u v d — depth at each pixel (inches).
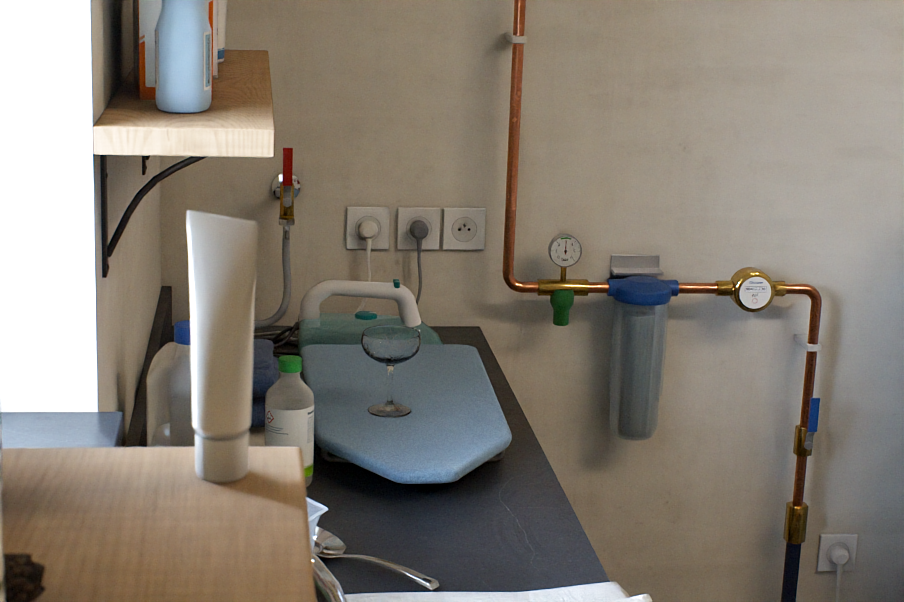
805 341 128.35
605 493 132.17
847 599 137.29
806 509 130.83
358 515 87.91
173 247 122.88
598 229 126.55
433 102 122.52
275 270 124.27
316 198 123.26
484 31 121.64
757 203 127.58
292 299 125.00
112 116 72.59
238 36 119.56
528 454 98.51
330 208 123.59
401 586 79.12
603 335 128.77
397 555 82.80
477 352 112.90
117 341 83.22
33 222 70.19
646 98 124.41
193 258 28.27
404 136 122.89
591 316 128.25
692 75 124.40
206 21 74.56
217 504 27.56
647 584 134.67
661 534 133.69
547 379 129.12
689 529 133.88
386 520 87.36
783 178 127.33
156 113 74.03
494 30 121.72
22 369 71.74
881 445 134.09
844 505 135.05
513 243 122.62
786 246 128.76
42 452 29.74
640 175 125.87
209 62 74.85
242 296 27.76
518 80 119.48
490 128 123.54
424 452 92.16
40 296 71.03
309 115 121.63
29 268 70.66
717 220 127.53
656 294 123.02
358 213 123.58
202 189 122.05
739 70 124.74
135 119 71.92
